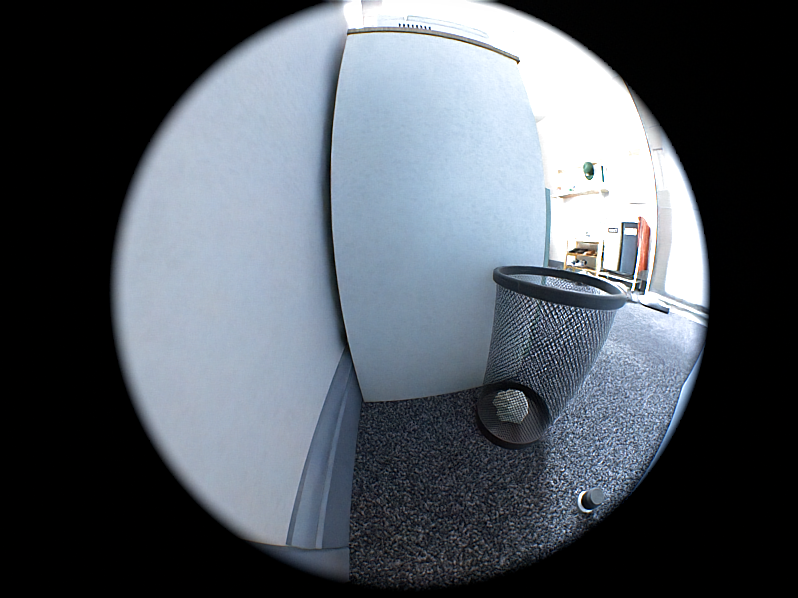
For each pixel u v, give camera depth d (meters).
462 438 0.212
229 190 0.058
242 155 0.059
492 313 0.270
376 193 0.198
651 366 0.169
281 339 0.117
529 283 0.126
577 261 1.615
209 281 0.052
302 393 0.131
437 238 0.224
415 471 0.165
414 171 0.194
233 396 0.055
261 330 0.094
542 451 0.153
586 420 0.165
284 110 0.081
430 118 0.171
